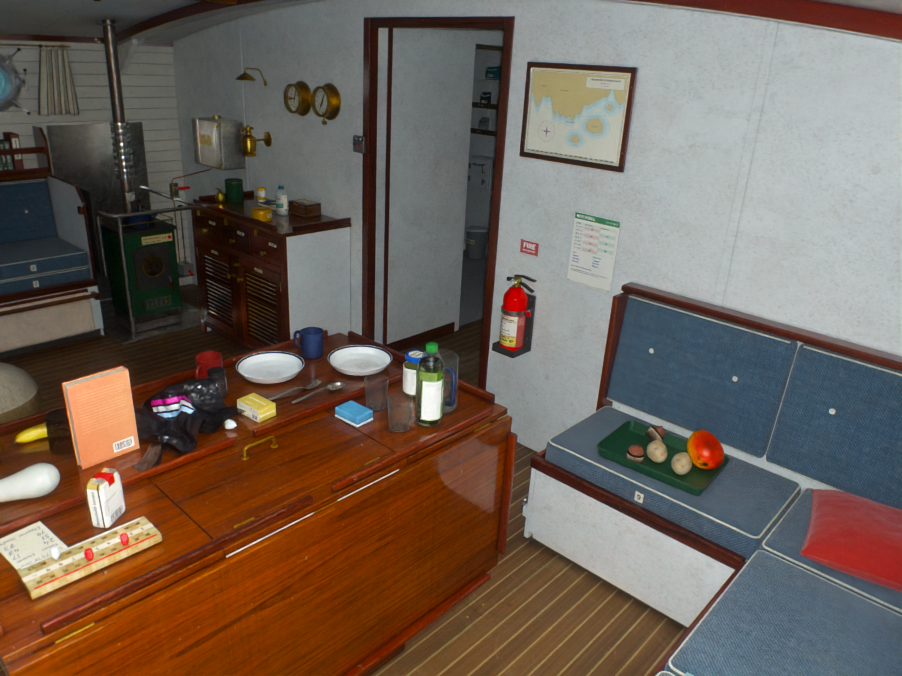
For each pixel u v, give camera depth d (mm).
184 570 1371
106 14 3729
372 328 3991
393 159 3834
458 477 1974
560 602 2356
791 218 2238
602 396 2761
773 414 2350
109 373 1670
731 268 2419
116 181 4699
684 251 2525
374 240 3798
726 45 2242
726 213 2383
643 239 2628
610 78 2545
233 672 1530
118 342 4230
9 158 4067
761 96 2203
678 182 2476
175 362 4004
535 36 2731
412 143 3904
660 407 2629
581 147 2703
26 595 1273
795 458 2311
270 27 3902
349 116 3620
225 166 4324
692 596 2183
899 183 2001
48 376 3743
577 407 3050
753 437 2400
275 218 3831
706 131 2360
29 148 4083
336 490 1645
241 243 3835
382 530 1783
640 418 2772
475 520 2117
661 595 2267
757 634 1653
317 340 2346
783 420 2323
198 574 1387
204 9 3511
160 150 4873
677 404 2580
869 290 2129
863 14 1585
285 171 4144
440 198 4211
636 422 2564
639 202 2601
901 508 2109
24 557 1364
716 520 2090
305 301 3761
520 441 3343
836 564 1832
